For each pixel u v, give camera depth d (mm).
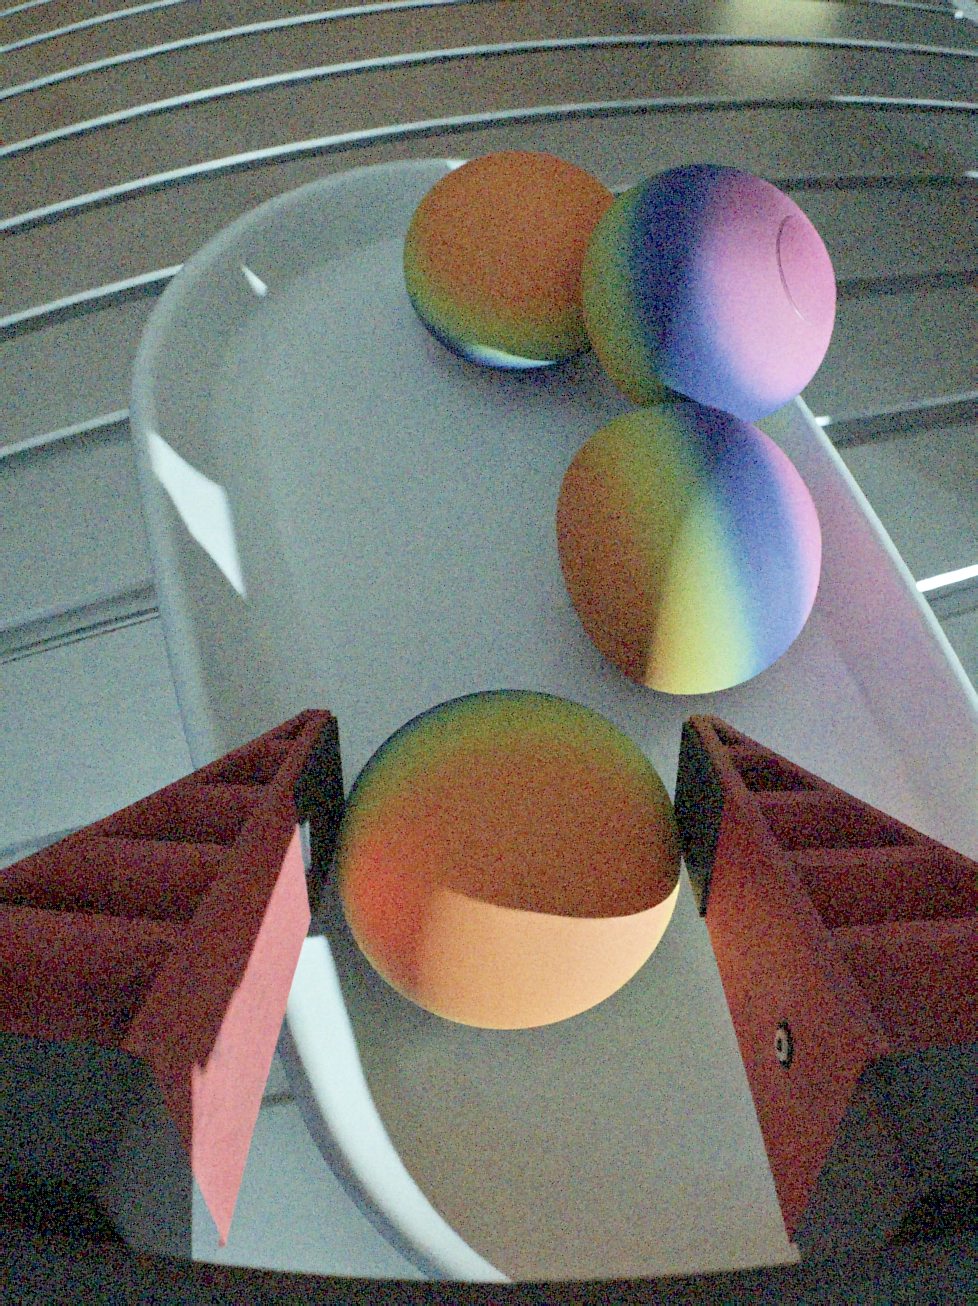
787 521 123
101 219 219
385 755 112
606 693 161
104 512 179
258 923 84
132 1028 56
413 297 167
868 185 265
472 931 101
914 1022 76
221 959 71
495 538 172
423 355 191
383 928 104
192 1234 57
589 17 289
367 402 184
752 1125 132
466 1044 134
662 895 112
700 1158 129
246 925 80
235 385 180
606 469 127
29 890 76
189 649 134
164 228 219
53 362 196
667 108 269
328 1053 114
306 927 105
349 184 187
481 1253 105
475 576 169
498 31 278
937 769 148
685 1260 114
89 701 161
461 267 154
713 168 132
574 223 153
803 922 74
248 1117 75
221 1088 69
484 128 256
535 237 152
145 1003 59
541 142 247
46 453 191
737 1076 135
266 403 182
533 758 105
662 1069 135
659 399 145
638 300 132
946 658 146
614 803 107
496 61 268
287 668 154
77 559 174
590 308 141
